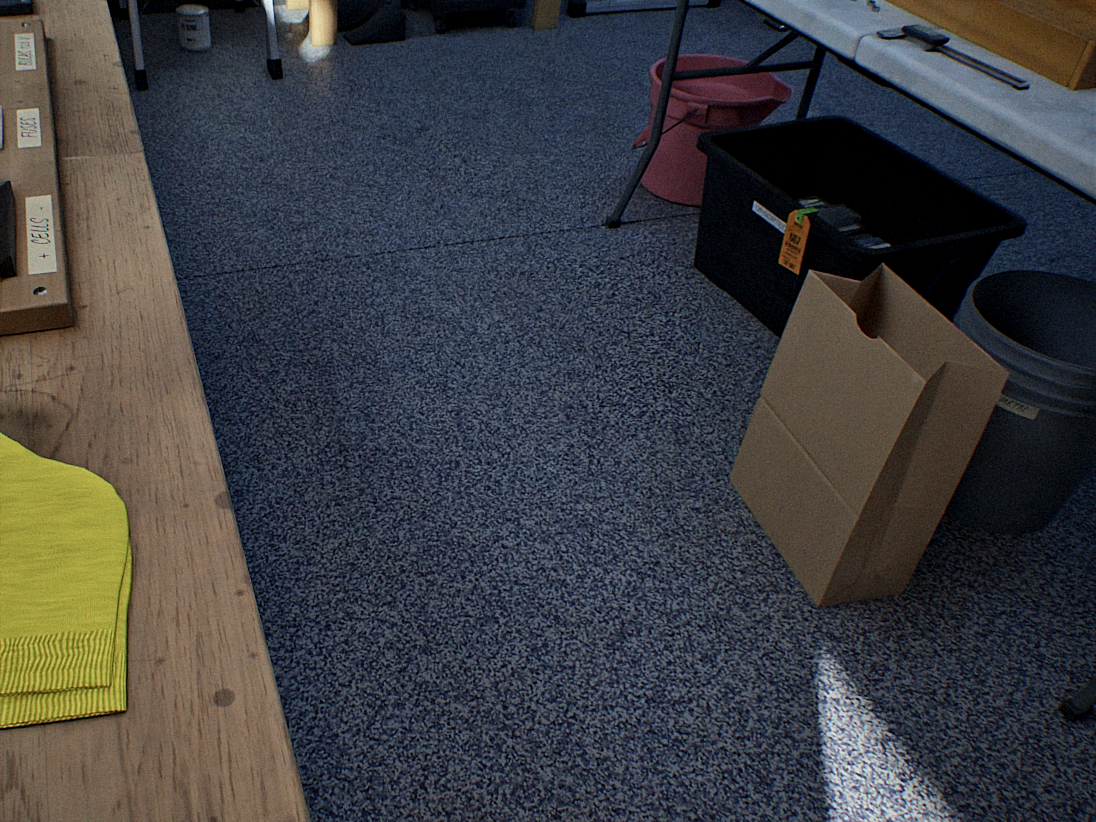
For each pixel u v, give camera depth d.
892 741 1.409
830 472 1.522
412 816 1.303
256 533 1.685
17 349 0.566
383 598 1.584
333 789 1.330
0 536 0.448
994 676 1.500
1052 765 1.387
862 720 1.434
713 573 1.644
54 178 0.690
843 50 1.545
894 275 1.530
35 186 0.680
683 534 1.711
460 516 1.729
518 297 2.275
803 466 1.587
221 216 2.530
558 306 2.250
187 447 0.505
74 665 0.396
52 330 0.581
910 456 1.448
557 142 2.928
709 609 1.585
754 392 2.024
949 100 1.370
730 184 2.171
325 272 2.336
